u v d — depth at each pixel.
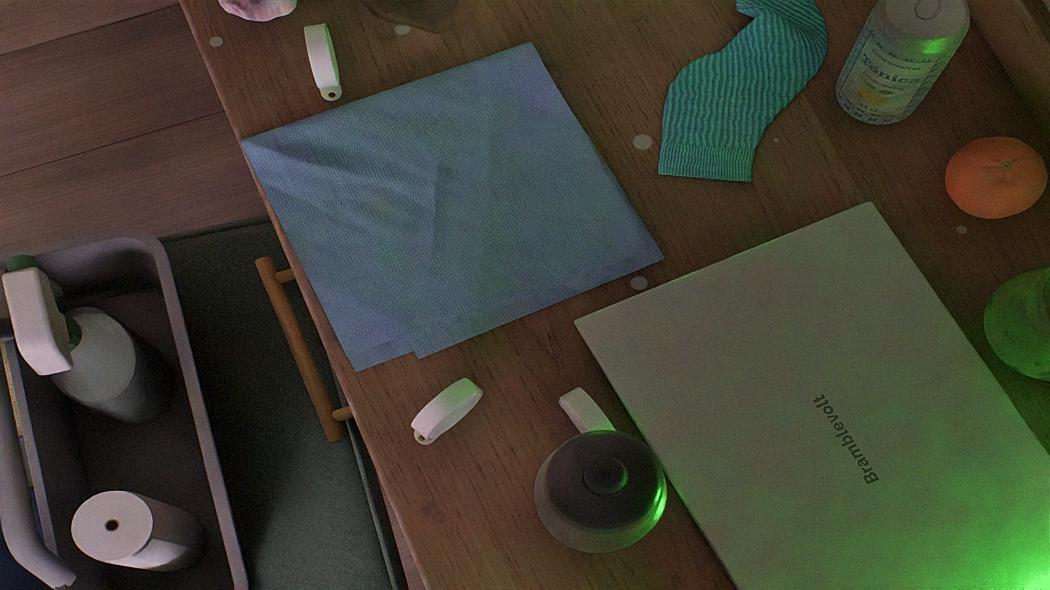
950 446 0.886
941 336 0.909
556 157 0.963
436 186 0.956
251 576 1.147
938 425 0.890
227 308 1.221
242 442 1.180
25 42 1.838
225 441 1.182
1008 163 0.911
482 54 0.993
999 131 0.974
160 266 1.114
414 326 0.924
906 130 0.974
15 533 0.970
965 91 0.984
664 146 0.965
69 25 1.846
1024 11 0.927
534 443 0.904
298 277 0.940
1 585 1.109
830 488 0.878
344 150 0.965
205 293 1.225
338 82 0.963
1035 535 0.868
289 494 1.165
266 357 1.205
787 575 0.860
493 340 0.926
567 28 1.000
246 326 1.216
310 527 1.158
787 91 0.978
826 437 0.888
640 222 0.946
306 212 0.952
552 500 0.713
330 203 0.952
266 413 1.188
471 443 0.904
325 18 1.002
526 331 0.928
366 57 0.992
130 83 1.819
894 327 0.911
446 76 0.979
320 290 0.935
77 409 1.184
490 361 0.921
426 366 0.920
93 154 1.787
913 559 0.864
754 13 0.978
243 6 0.972
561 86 0.985
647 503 0.709
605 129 0.975
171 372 1.194
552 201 0.953
